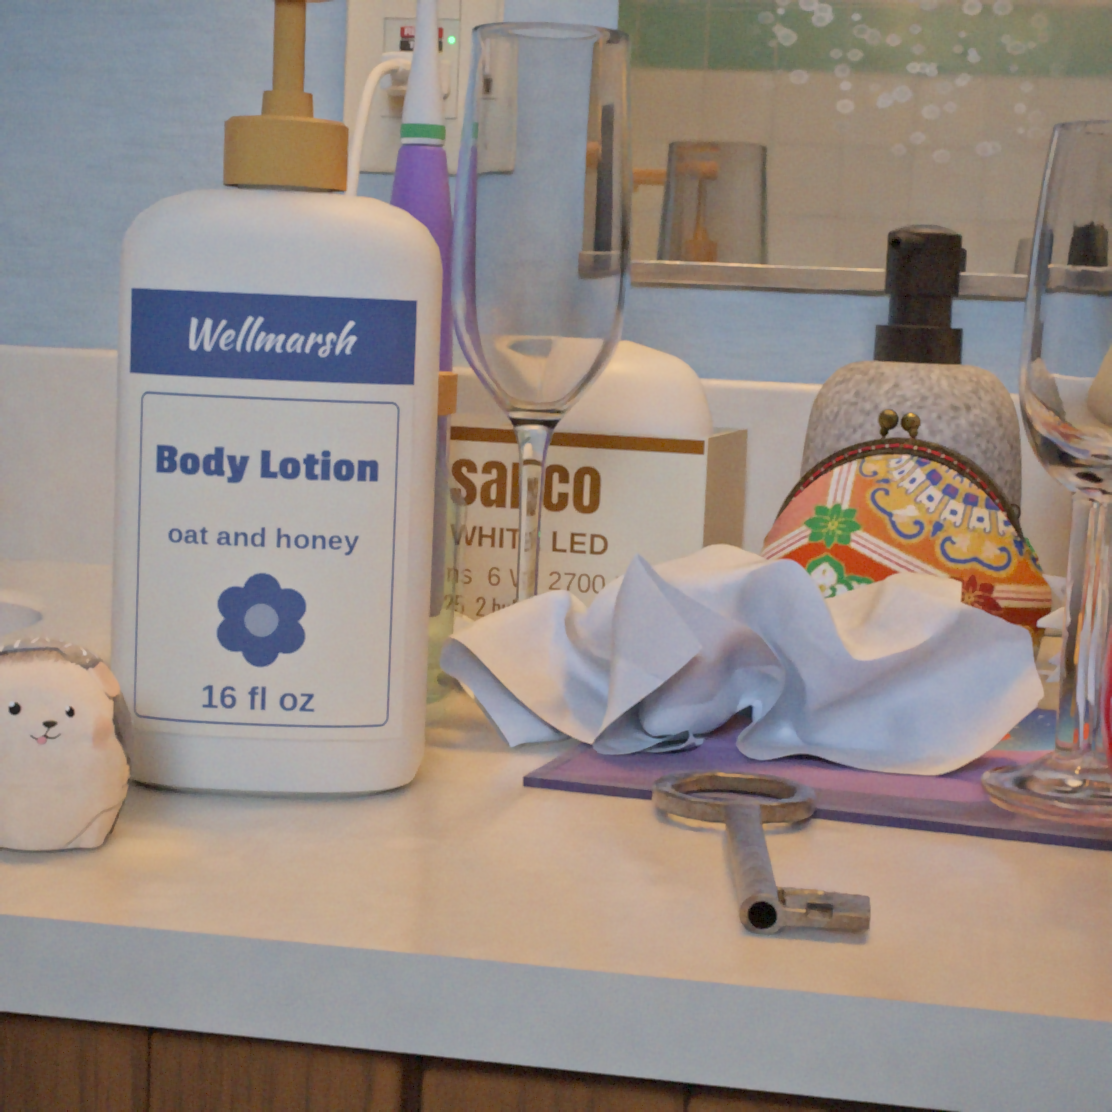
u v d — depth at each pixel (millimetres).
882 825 577
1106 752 513
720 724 659
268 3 1006
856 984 438
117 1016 459
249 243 561
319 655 572
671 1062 439
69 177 1031
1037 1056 425
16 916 461
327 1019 451
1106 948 472
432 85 794
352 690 574
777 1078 435
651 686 621
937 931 479
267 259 561
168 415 567
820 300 973
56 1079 485
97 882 489
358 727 576
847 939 470
